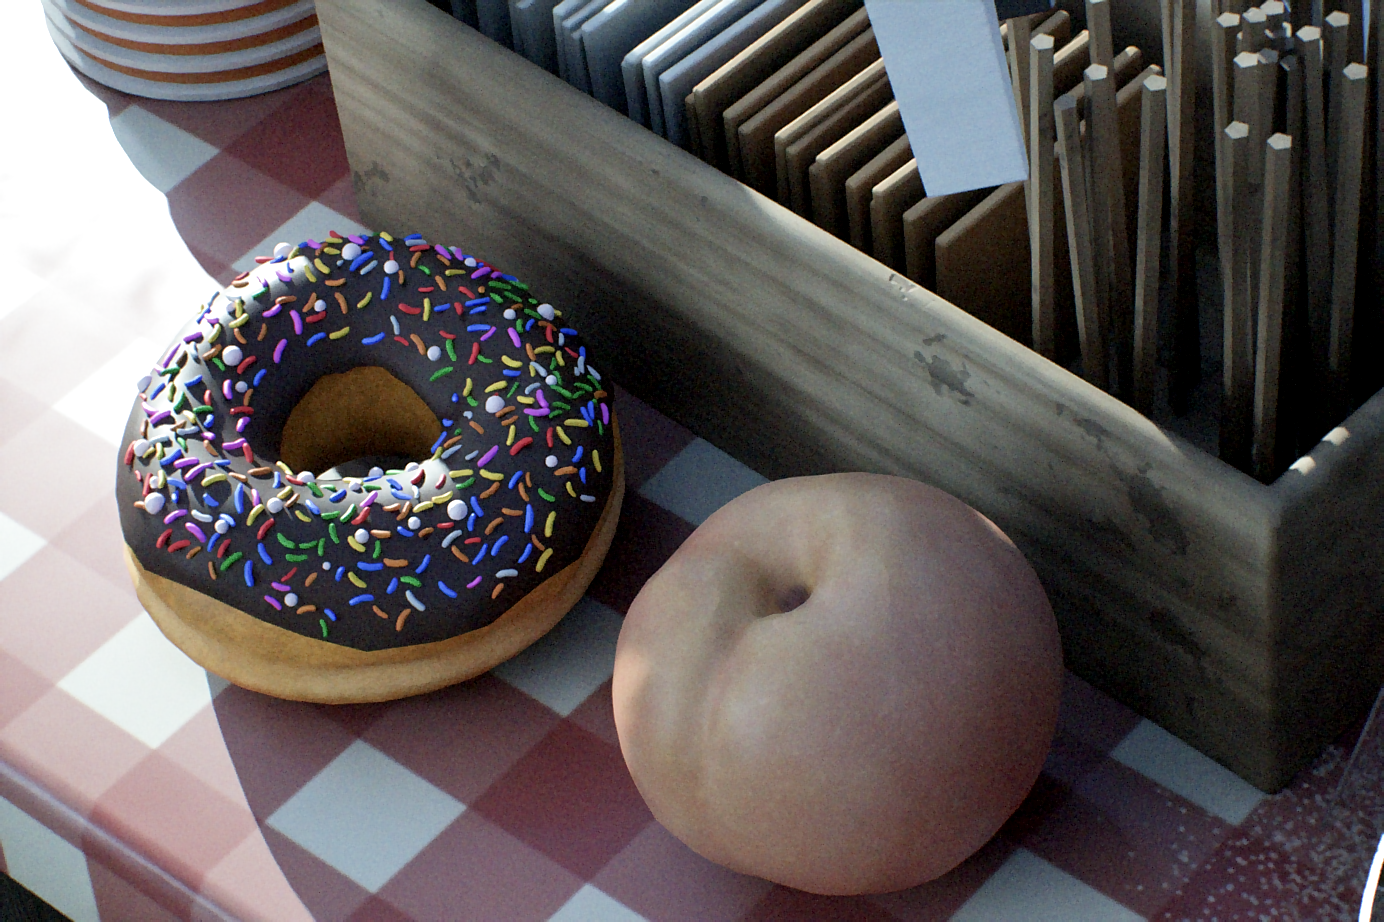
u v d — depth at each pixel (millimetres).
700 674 678
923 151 480
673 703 681
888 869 684
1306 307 761
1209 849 721
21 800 768
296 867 740
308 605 737
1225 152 665
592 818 741
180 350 780
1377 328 733
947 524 683
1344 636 717
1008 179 482
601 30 795
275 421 773
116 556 803
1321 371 726
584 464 752
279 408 775
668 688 681
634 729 690
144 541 753
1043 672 687
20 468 825
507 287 782
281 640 742
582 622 777
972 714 672
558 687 766
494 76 786
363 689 752
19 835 779
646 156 762
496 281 784
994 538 691
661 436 812
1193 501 689
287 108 900
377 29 811
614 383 825
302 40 899
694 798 686
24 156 898
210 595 744
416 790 750
